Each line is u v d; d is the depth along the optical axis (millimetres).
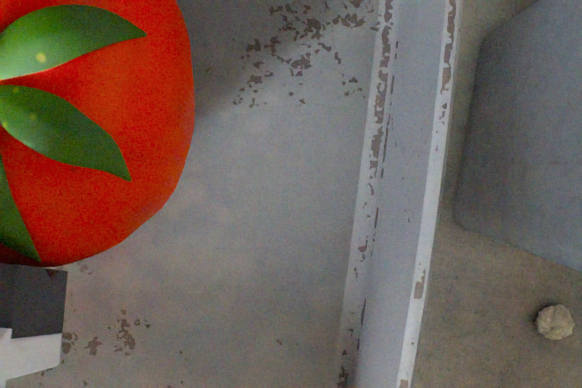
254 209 104
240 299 105
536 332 982
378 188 103
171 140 73
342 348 106
